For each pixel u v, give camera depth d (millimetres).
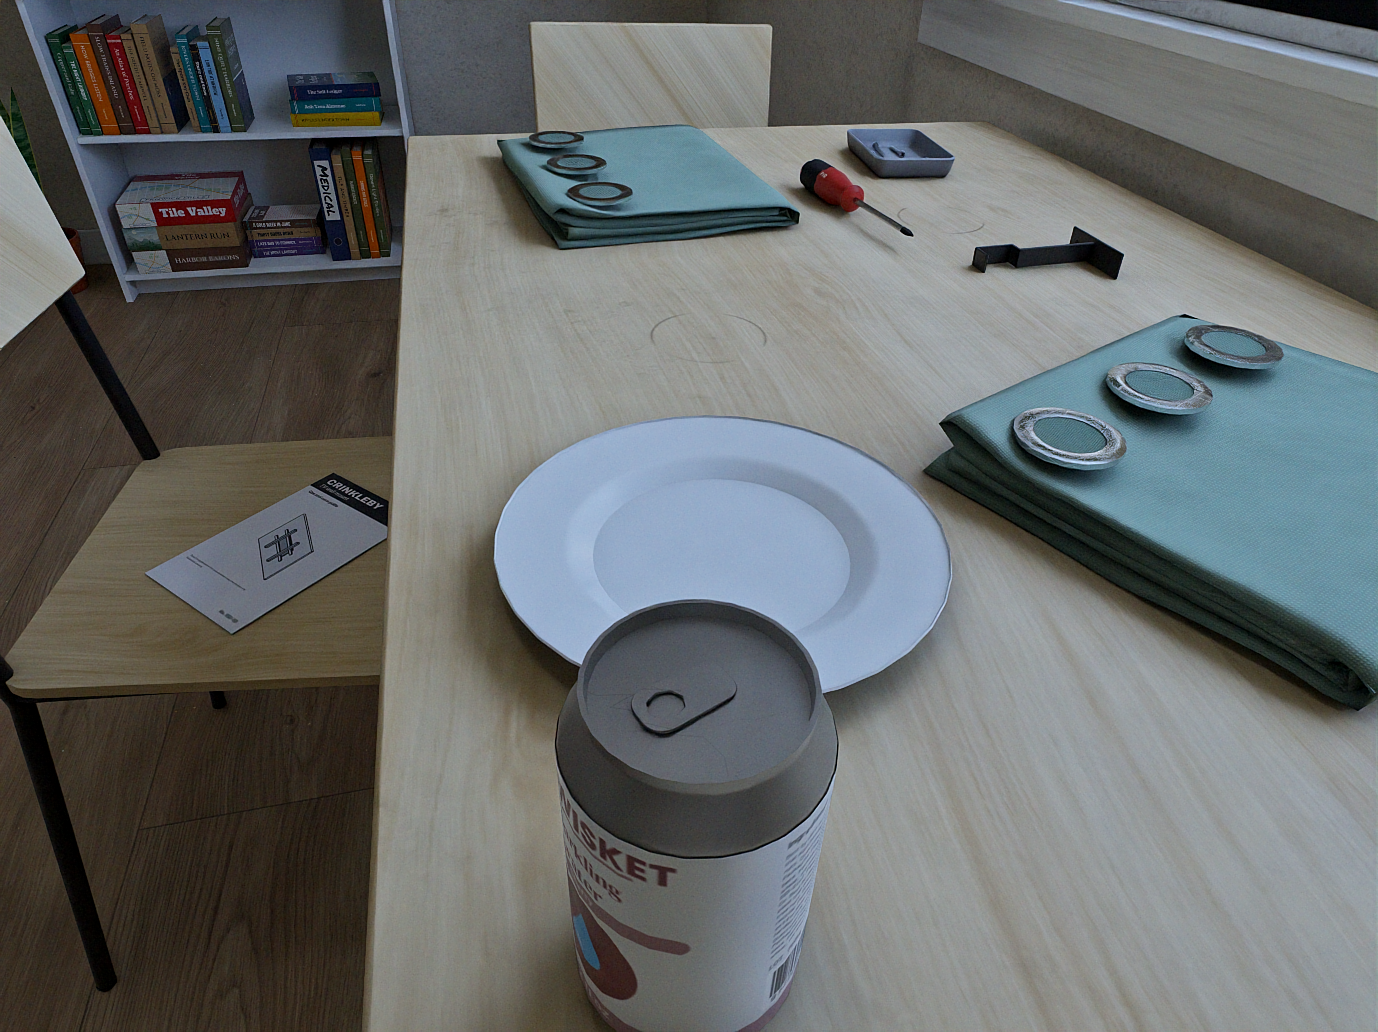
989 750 337
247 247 2444
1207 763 335
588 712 195
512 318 634
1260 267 770
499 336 610
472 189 872
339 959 1003
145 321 2304
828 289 697
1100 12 988
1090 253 755
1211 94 891
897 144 1046
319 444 1040
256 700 1301
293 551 878
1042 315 670
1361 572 397
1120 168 1049
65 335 2225
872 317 657
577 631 359
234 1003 961
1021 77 1185
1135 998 264
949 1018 258
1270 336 654
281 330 2289
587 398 545
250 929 1027
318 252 2516
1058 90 1116
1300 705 361
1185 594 402
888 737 340
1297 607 374
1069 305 688
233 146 2497
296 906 1051
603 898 203
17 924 1023
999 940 277
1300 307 700
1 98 2324
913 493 443
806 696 201
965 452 475
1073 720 350
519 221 801
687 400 547
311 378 2089
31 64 2298
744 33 1388
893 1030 255
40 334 2225
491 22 2497
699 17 2621
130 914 1037
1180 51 887
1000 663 374
